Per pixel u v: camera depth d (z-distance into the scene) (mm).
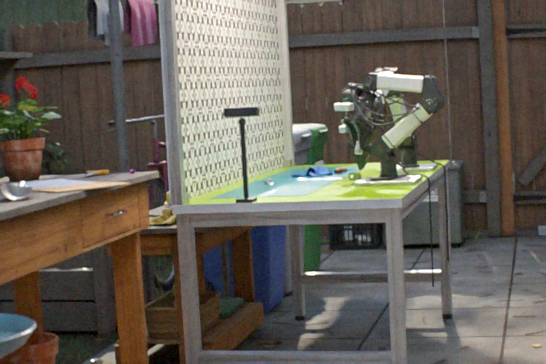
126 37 8517
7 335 2349
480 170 8018
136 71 8522
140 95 8531
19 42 8716
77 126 8668
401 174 4312
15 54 3708
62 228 3066
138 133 8560
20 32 8707
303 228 6410
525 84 7894
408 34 8008
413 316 5429
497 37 7871
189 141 4082
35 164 3643
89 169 8675
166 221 4490
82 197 3132
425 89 4128
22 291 3846
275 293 5774
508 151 7923
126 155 4222
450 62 8000
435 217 7578
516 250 7305
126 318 3769
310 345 4918
